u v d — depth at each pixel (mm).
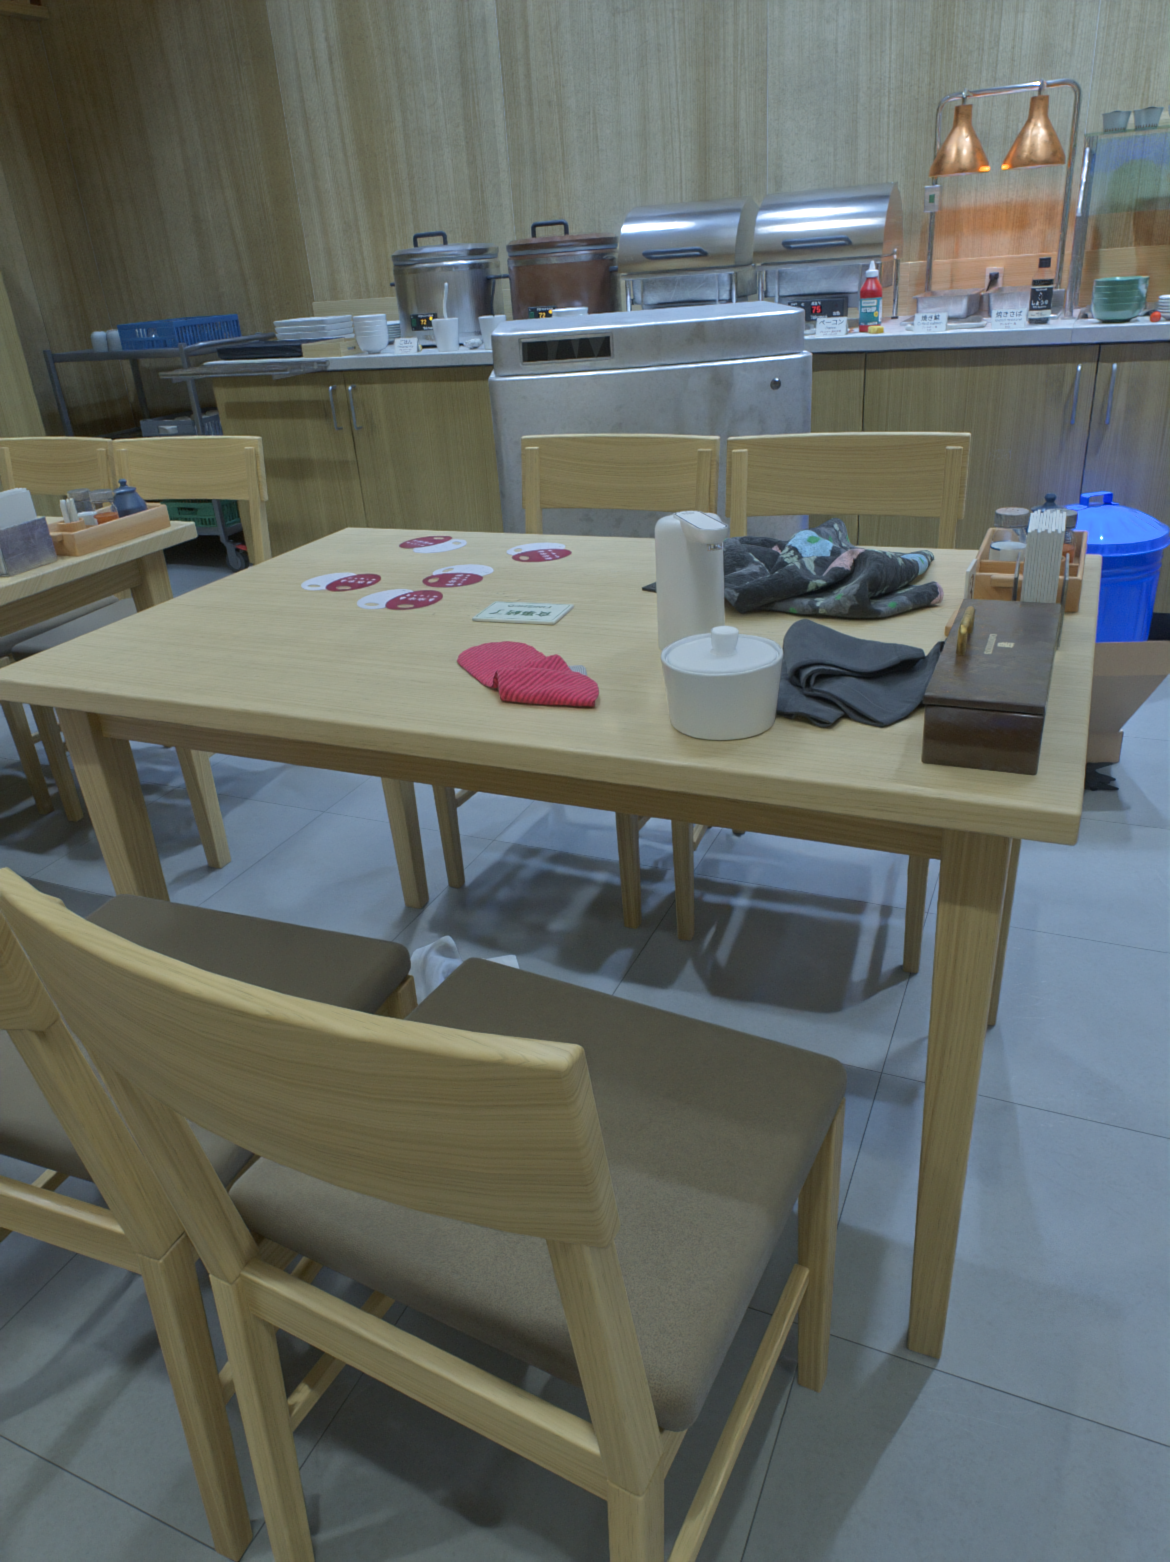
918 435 1863
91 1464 1146
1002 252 3389
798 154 3508
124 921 1292
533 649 1213
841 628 1214
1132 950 1812
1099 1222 1329
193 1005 552
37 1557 1065
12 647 2441
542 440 2148
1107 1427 1104
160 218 4607
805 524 2615
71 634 2399
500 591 1449
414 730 1038
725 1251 808
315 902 2139
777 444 1949
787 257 3200
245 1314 892
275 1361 936
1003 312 2860
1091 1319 1213
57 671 1277
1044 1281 1261
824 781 879
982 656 936
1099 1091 1527
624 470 2103
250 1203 890
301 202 4305
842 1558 1013
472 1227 845
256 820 2483
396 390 3701
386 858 2279
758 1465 1095
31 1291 1351
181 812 2548
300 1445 1148
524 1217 551
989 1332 1208
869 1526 1036
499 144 3889
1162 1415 1111
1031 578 1090
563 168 3832
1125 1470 1065
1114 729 2382
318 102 4102
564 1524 1057
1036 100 2948
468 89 3852
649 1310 768
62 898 2225
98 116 4522
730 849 2209
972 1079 1001
